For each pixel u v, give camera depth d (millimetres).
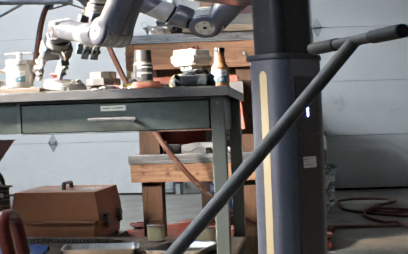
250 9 8305
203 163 4018
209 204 1566
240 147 3177
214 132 2601
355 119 8102
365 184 8088
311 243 2115
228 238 2594
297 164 2092
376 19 8086
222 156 2598
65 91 2632
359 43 1629
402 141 8054
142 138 4087
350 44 1645
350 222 5329
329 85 8129
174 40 4031
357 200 6913
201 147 4006
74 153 8377
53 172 8398
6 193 3206
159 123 2622
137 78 3183
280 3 2104
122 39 2260
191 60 2908
